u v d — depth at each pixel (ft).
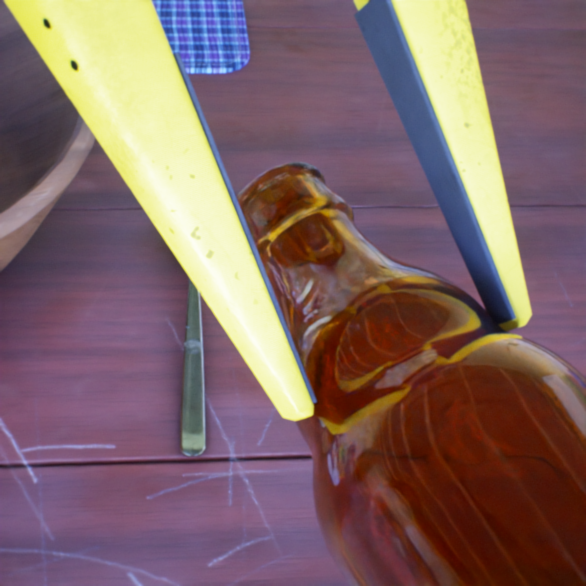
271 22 3.008
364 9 1.129
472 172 1.096
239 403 2.258
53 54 1.035
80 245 2.485
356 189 2.647
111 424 2.208
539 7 3.126
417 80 1.095
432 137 1.104
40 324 2.346
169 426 2.214
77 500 2.102
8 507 2.084
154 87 1.021
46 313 2.364
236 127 2.750
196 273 1.040
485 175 1.100
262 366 1.033
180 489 2.130
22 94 2.429
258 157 2.691
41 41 1.041
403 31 1.098
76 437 2.185
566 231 2.608
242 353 1.053
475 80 1.108
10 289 2.397
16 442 2.169
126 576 2.016
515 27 3.065
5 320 2.346
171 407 2.241
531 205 2.655
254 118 2.774
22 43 2.427
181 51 2.898
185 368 2.271
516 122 2.828
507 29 3.058
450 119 1.096
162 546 2.056
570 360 2.379
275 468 2.172
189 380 2.258
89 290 2.409
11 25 2.439
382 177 2.677
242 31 2.964
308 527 2.099
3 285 2.402
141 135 1.013
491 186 1.100
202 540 2.069
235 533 2.082
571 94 2.908
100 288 2.415
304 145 2.727
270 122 2.769
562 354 2.387
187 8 3.008
